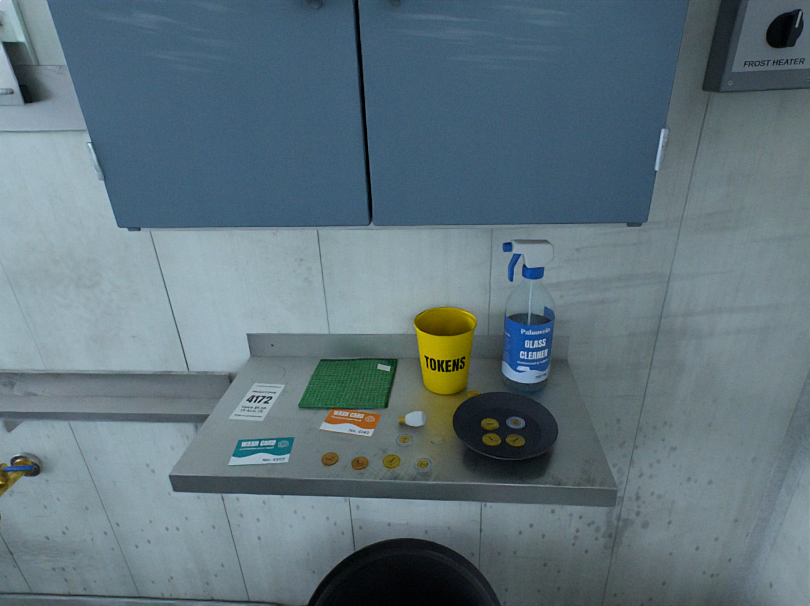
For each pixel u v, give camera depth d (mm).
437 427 771
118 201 562
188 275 924
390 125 504
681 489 1058
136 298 953
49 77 776
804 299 855
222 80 498
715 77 686
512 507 1118
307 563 1255
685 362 924
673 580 1181
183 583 1325
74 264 930
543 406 773
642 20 450
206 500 1182
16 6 742
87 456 1147
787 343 893
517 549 1176
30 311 984
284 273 907
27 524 1264
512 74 476
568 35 459
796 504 994
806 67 658
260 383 895
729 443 997
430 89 487
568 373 893
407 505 1141
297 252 887
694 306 875
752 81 669
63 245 915
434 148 511
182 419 964
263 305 940
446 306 911
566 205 526
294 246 882
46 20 753
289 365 948
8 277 954
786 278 841
